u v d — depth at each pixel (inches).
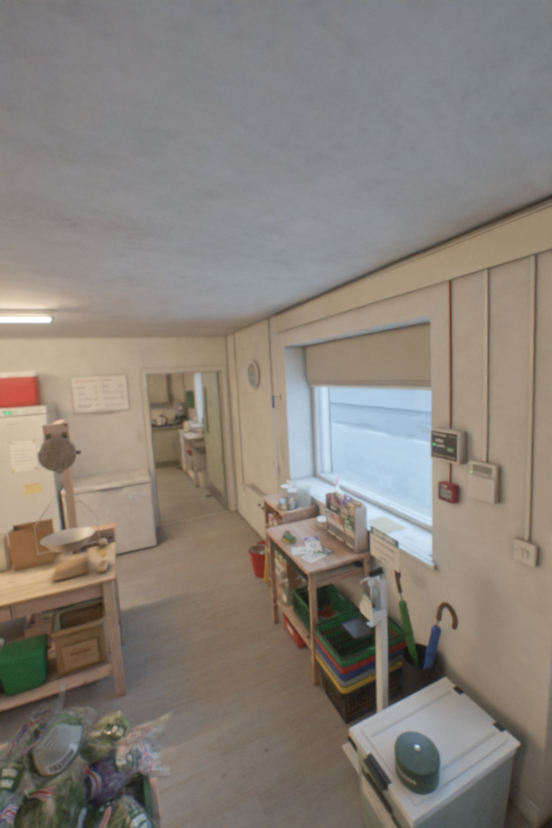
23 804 38.64
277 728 76.95
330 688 81.50
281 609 116.92
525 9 21.46
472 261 58.68
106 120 29.48
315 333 108.81
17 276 70.13
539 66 25.89
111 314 116.06
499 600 60.58
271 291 96.04
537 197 47.49
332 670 76.96
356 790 64.26
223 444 203.21
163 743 74.72
